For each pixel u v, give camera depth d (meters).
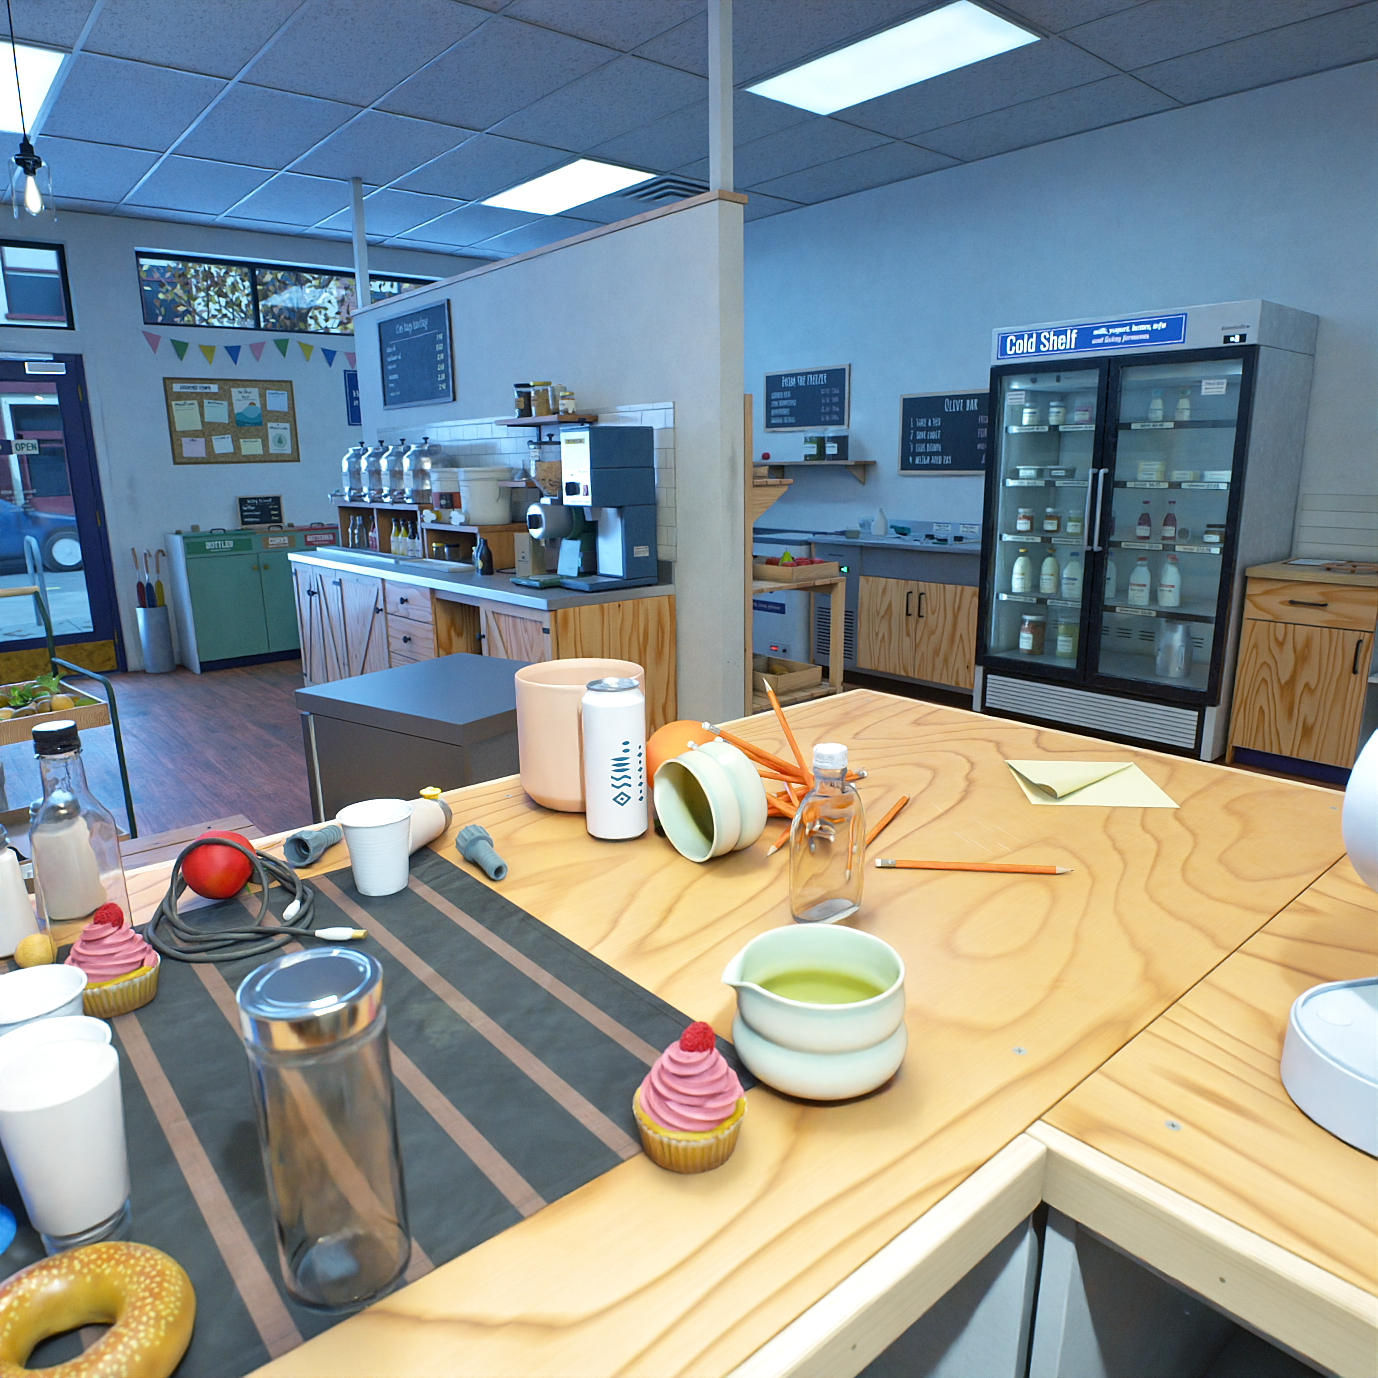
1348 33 3.706
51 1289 0.424
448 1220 0.504
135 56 3.791
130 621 6.667
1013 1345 0.618
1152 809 1.077
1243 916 0.823
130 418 6.460
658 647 3.814
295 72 4.016
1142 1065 0.624
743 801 0.926
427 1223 0.502
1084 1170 0.538
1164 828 1.022
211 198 5.884
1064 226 5.089
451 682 2.624
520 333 4.393
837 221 6.214
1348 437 4.264
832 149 5.210
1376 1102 0.527
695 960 0.770
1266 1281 0.466
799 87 4.279
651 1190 0.525
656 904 0.869
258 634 6.811
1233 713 4.283
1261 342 3.874
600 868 0.948
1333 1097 0.548
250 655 6.848
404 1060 0.643
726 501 3.578
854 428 6.398
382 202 6.106
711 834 1.008
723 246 3.360
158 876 0.940
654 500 3.697
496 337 4.556
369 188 5.785
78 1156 0.451
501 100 4.416
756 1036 0.596
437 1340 0.434
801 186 5.933
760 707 3.912
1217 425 4.096
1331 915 0.820
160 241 6.383
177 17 3.472
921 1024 0.677
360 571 4.725
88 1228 0.462
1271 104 4.257
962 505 5.868
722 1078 0.542
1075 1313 0.593
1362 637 3.843
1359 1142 0.537
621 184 5.778
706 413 3.538
